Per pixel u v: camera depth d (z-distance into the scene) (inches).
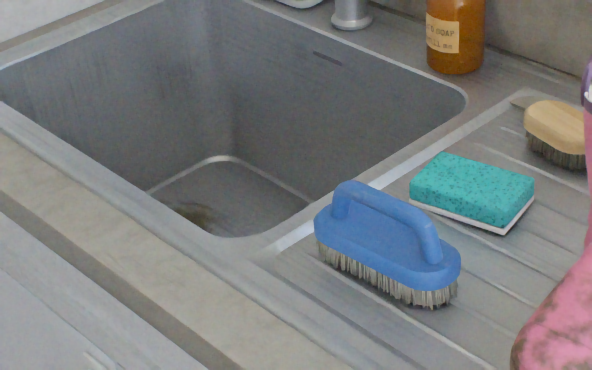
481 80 52.64
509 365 37.19
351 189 40.38
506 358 37.47
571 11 50.86
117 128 64.11
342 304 40.36
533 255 41.88
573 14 50.85
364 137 59.15
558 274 40.87
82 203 46.79
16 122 52.68
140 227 45.04
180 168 68.63
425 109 54.60
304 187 65.43
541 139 46.58
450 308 39.75
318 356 37.98
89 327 50.50
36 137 51.40
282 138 65.05
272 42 61.89
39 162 49.75
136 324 46.91
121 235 44.68
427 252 38.93
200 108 67.93
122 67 62.83
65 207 46.64
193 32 65.36
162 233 44.33
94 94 62.15
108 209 46.28
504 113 50.49
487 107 50.56
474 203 42.91
